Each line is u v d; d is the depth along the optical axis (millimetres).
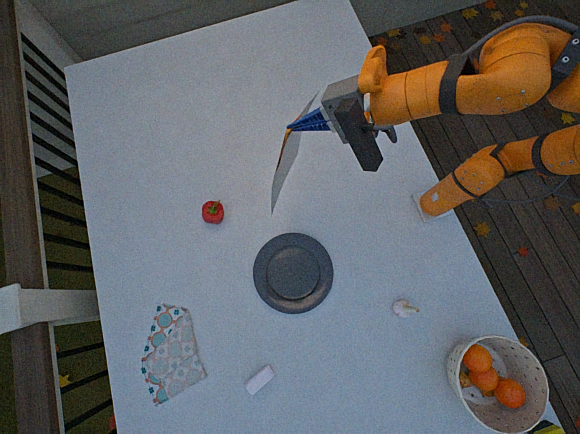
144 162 1124
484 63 367
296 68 1210
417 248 1003
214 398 906
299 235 1007
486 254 1803
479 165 709
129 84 1219
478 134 2011
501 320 935
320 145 1116
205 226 1049
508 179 1921
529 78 326
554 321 1691
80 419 949
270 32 1263
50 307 924
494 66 348
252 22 1280
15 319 794
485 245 1816
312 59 1219
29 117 1151
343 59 1213
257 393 905
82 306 1063
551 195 1883
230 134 1142
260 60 1227
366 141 438
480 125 2028
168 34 1728
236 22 1283
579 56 332
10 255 931
